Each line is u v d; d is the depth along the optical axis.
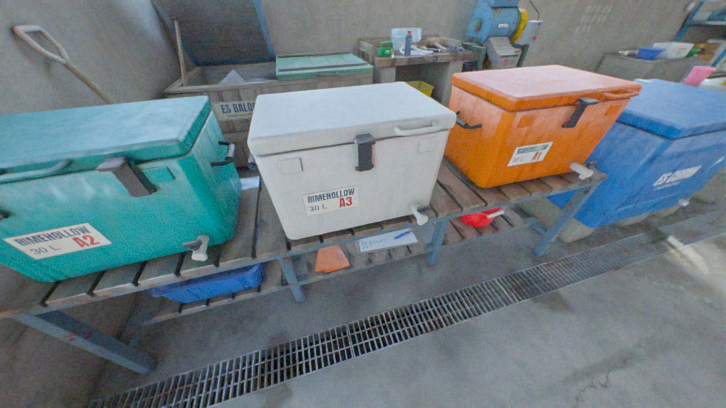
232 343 1.007
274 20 2.144
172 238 0.631
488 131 0.777
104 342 0.768
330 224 0.699
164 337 1.029
